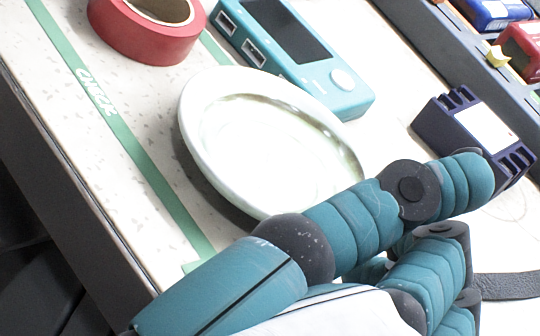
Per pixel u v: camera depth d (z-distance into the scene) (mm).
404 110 540
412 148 515
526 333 450
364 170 431
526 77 590
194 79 411
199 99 416
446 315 253
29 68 397
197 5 464
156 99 428
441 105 516
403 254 244
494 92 569
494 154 506
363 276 297
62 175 370
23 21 417
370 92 501
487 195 247
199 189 400
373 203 230
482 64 572
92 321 412
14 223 407
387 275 230
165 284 352
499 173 502
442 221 262
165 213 379
